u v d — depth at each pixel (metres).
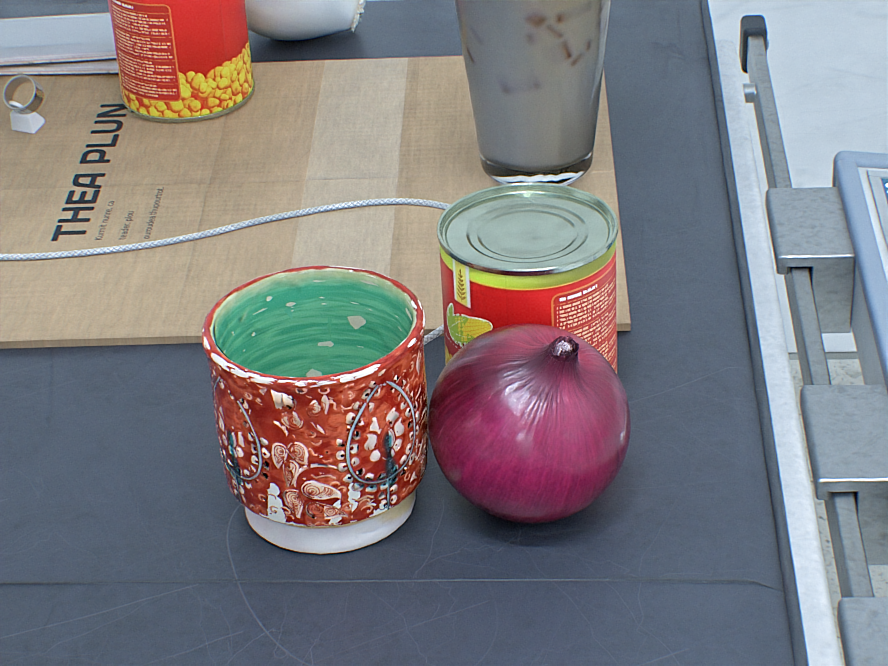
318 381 0.750
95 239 1.018
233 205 1.042
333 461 0.770
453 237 0.851
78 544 0.815
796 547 0.886
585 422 0.775
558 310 0.831
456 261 0.834
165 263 0.995
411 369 0.775
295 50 1.211
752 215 1.136
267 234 1.015
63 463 0.863
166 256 1.001
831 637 0.836
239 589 0.787
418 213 1.026
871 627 0.859
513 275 0.821
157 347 0.938
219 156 1.089
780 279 2.370
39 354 0.937
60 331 0.946
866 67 2.224
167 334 0.939
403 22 1.239
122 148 1.102
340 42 1.218
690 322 0.938
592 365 0.788
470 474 0.781
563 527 0.811
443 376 0.797
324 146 1.094
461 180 1.054
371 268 0.982
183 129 1.119
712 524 0.810
